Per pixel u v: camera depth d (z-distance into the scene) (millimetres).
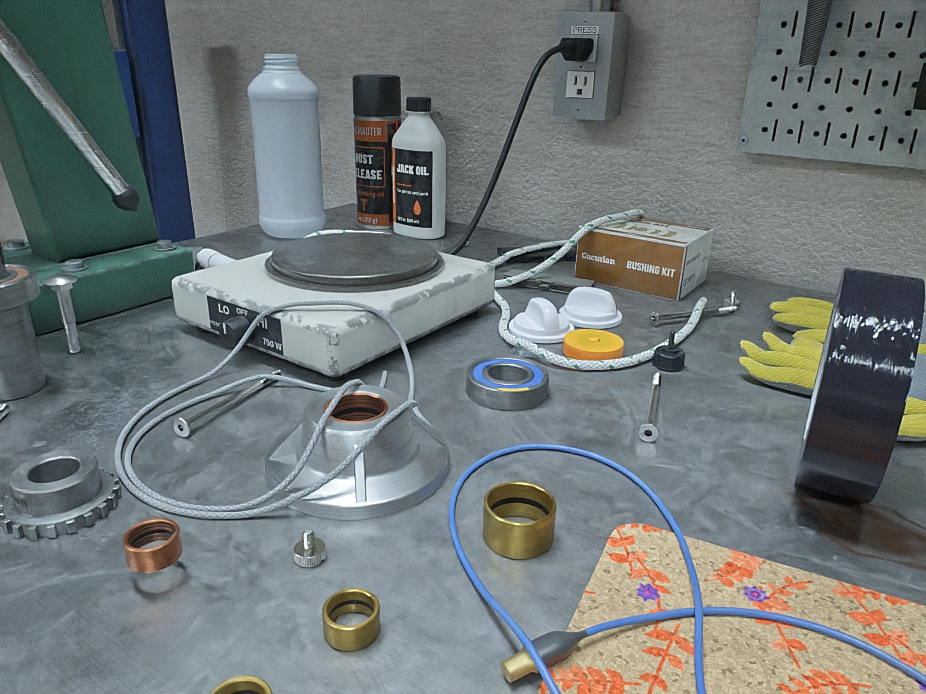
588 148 888
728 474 433
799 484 400
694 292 757
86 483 375
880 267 740
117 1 1072
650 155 845
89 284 630
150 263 673
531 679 289
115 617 315
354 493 387
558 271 817
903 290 364
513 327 636
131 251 692
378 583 339
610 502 403
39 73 555
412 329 581
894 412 342
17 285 473
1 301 466
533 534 351
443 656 299
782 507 403
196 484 410
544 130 915
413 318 578
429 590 335
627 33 811
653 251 727
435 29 963
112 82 649
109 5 1072
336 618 317
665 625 315
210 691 280
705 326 665
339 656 298
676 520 389
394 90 923
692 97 797
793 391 538
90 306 635
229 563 349
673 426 487
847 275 382
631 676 289
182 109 1338
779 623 318
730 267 831
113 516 381
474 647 304
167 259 687
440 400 514
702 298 697
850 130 701
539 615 322
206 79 1271
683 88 799
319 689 282
